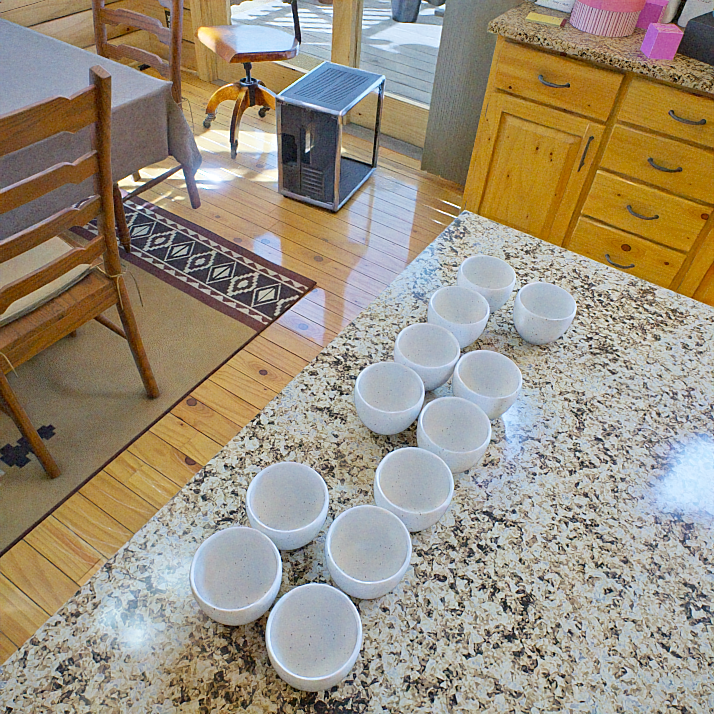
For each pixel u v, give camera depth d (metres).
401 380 0.812
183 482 1.770
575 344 0.948
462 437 0.787
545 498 0.751
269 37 2.959
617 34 1.966
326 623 0.614
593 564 0.694
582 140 2.106
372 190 2.951
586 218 2.260
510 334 0.954
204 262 2.469
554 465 0.786
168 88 1.837
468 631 0.633
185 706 0.569
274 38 2.957
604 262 2.312
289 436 0.790
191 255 2.496
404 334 0.849
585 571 0.688
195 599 0.580
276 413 0.815
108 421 1.893
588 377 0.900
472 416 0.769
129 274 2.386
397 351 0.816
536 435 0.818
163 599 0.635
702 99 1.826
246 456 0.764
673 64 1.833
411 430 0.810
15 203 1.232
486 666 0.611
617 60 1.858
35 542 1.615
